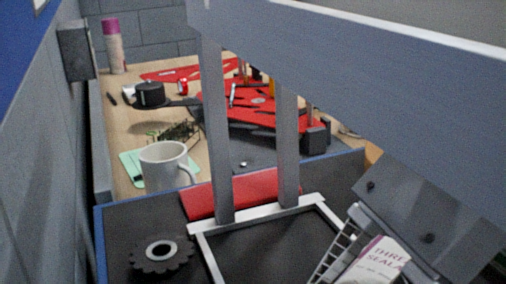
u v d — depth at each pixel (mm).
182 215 534
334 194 555
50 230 362
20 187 290
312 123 905
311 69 185
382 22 140
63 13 1027
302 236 480
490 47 103
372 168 339
